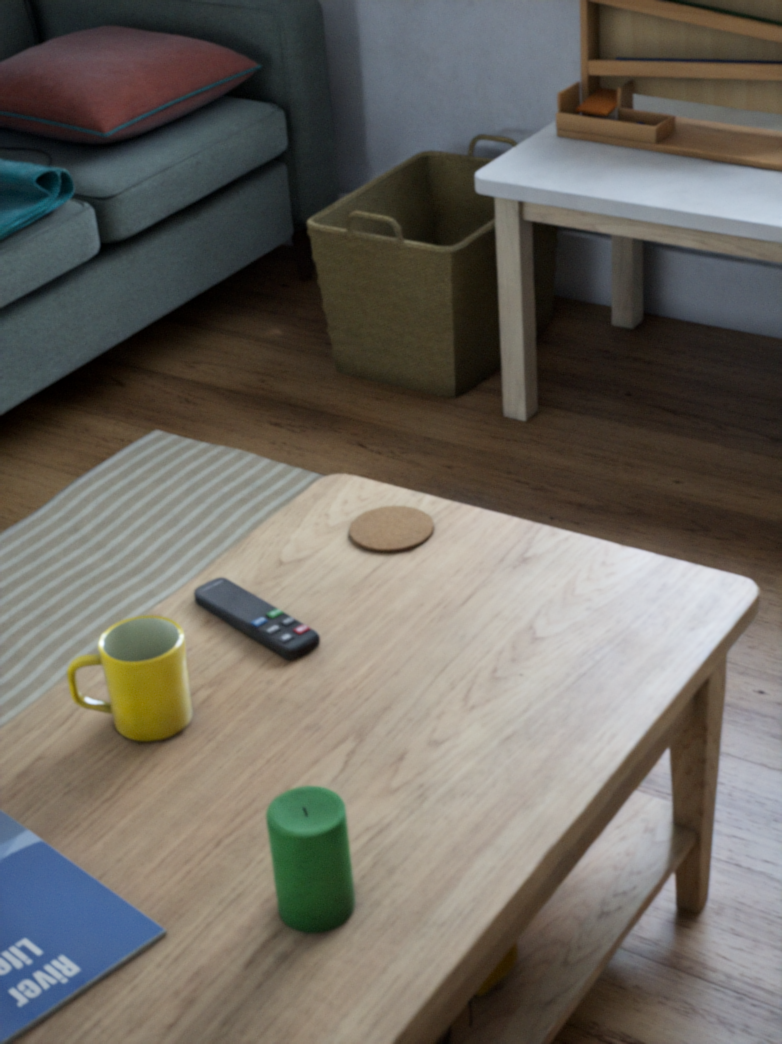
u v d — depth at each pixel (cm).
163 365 349.8
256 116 343.1
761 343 340.7
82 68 326.0
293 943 152.1
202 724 179.0
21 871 161.2
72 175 318.1
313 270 384.7
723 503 292.1
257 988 148.0
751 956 206.6
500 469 306.4
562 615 191.0
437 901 155.3
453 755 172.2
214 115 340.1
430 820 164.4
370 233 344.1
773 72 291.9
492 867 158.5
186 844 163.8
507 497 298.3
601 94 313.9
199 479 308.6
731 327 346.2
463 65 353.7
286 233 361.3
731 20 292.0
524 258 305.4
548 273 345.8
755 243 280.3
